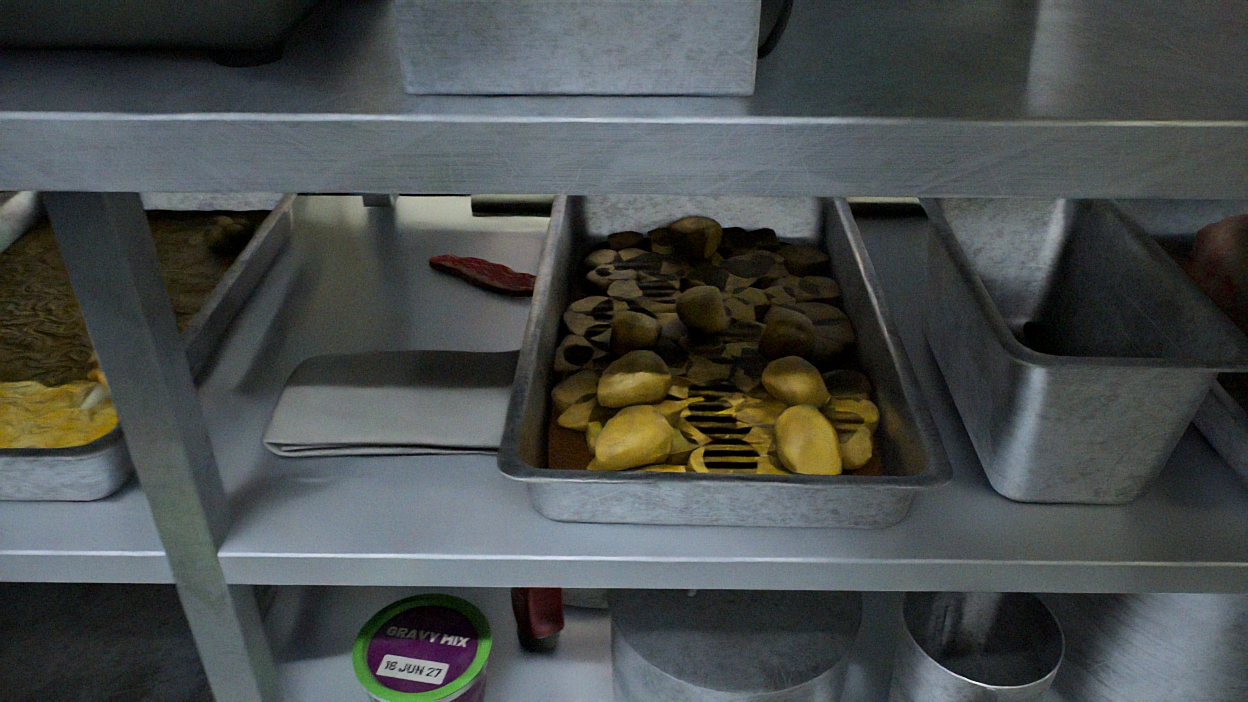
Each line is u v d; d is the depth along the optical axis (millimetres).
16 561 718
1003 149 510
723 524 730
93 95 528
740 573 716
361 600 1151
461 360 901
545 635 1051
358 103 518
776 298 987
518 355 903
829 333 930
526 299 1028
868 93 535
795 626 902
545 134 508
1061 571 711
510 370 879
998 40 626
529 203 1196
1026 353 663
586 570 716
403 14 505
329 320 991
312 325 983
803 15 678
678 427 805
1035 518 746
